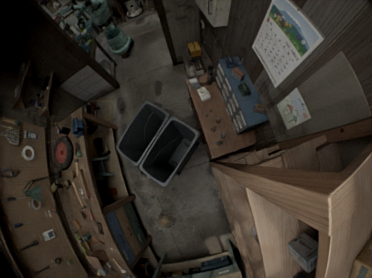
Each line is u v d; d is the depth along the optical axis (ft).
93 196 3.538
